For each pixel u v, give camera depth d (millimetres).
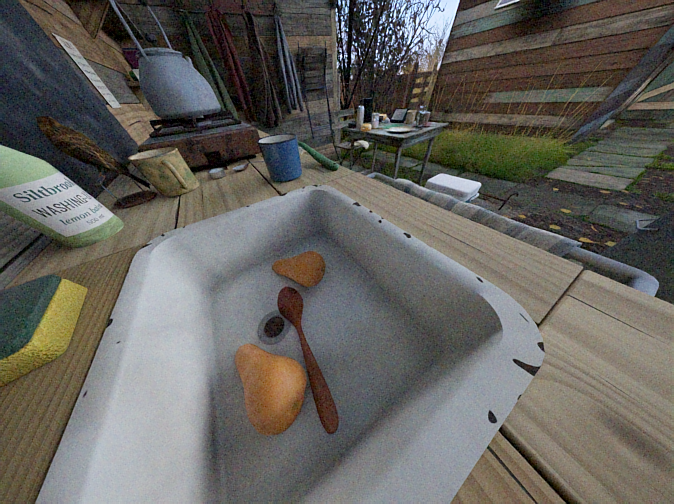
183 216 299
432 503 78
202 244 282
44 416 115
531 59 2349
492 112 2850
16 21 447
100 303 178
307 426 183
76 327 160
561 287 148
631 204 1520
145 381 141
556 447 88
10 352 122
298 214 350
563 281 152
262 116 2063
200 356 218
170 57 388
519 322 129
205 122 486
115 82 892
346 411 188
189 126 474
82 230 244
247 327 266
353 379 208
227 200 332
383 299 280
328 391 197
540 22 2193
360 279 313
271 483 158
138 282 192
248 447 176
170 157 327
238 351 215
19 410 119
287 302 285
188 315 235
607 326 125
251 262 361
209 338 254
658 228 754
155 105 414
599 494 78
